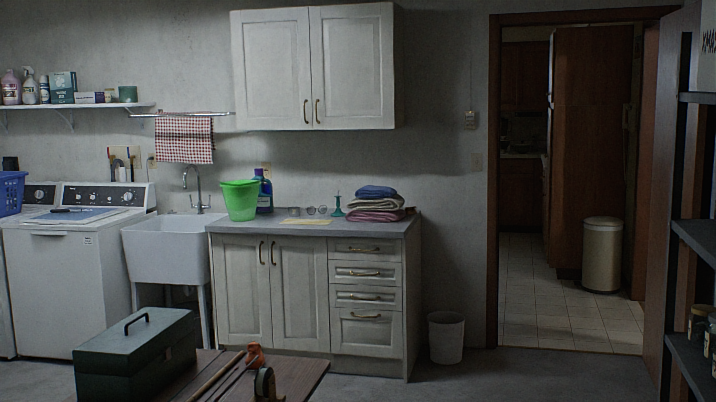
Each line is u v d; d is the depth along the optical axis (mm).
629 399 3447
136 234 3936
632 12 3603
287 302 3793
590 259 5160
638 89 4839
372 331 3690
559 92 5312
